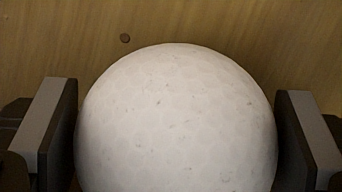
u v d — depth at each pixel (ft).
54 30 0.533
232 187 0.406
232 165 0.404
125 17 0.510
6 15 0.539
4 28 0.546
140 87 0.415
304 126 0.415
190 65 0.424
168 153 0.397
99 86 0.442
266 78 0.502
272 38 0.486
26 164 0.350
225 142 0.403
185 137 0.398
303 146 0.390
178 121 0.400
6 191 0.325
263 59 0.496
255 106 0.427
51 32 0.535
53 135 0.389
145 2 0.500
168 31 0.506
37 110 0.420
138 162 0.401
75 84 0.473
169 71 0.420
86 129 0.429
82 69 0.544
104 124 0.416
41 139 0.384
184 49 0.442
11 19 0.540
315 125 0.417
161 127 0.400
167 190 0.399
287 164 0.426
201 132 0.400
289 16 0.474
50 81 0.466
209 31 0.497
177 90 0.410
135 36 0.516
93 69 0.541
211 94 0.411
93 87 0.451
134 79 0.422
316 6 0.465
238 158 0.406
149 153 0.399
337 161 0.375
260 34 0.487
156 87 0.412
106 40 0.525
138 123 0.404
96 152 0.417
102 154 0.414
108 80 0.436
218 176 0.401
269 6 0.475
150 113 0.404
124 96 0.417
